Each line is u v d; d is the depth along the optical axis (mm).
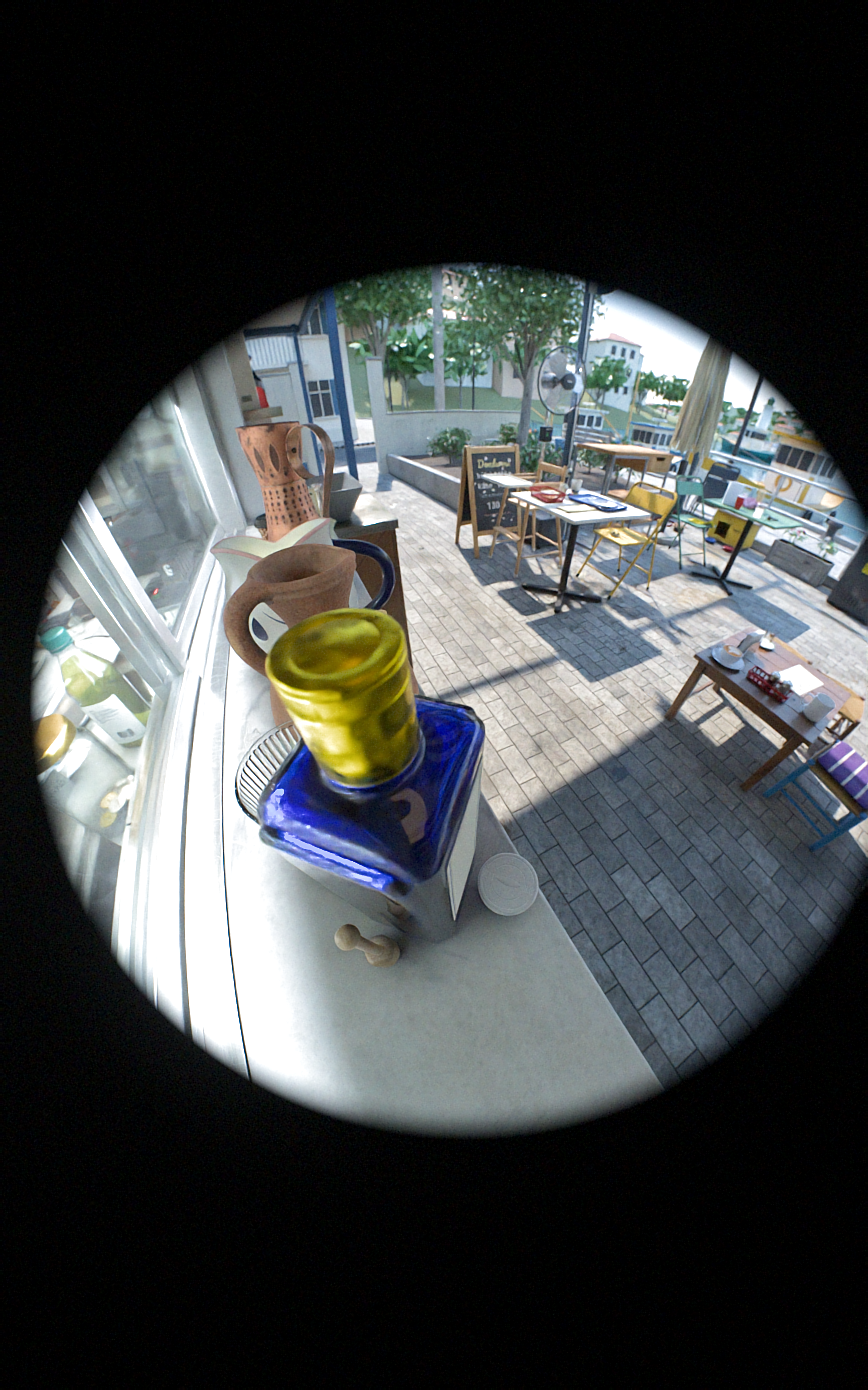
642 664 2025
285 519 458
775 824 1263
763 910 1025
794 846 1186
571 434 3018
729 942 964
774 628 2423
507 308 3604
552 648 2118
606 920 1049
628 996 881
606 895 1108
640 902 1085
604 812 1339
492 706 1757
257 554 374
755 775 1314
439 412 5919
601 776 1461
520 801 1377
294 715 78
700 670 1429
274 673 72
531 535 3293
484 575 2844
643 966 940
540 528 3145
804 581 3226
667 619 2422
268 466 402
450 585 2703
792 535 3224
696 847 1217
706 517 4283
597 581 2827
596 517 1843
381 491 5135
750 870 1135
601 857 1207
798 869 1117
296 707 73
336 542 378
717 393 2476
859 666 2110
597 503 2059
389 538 1268
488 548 3294
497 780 1448
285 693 71
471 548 3287
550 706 1761
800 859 1145
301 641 81
